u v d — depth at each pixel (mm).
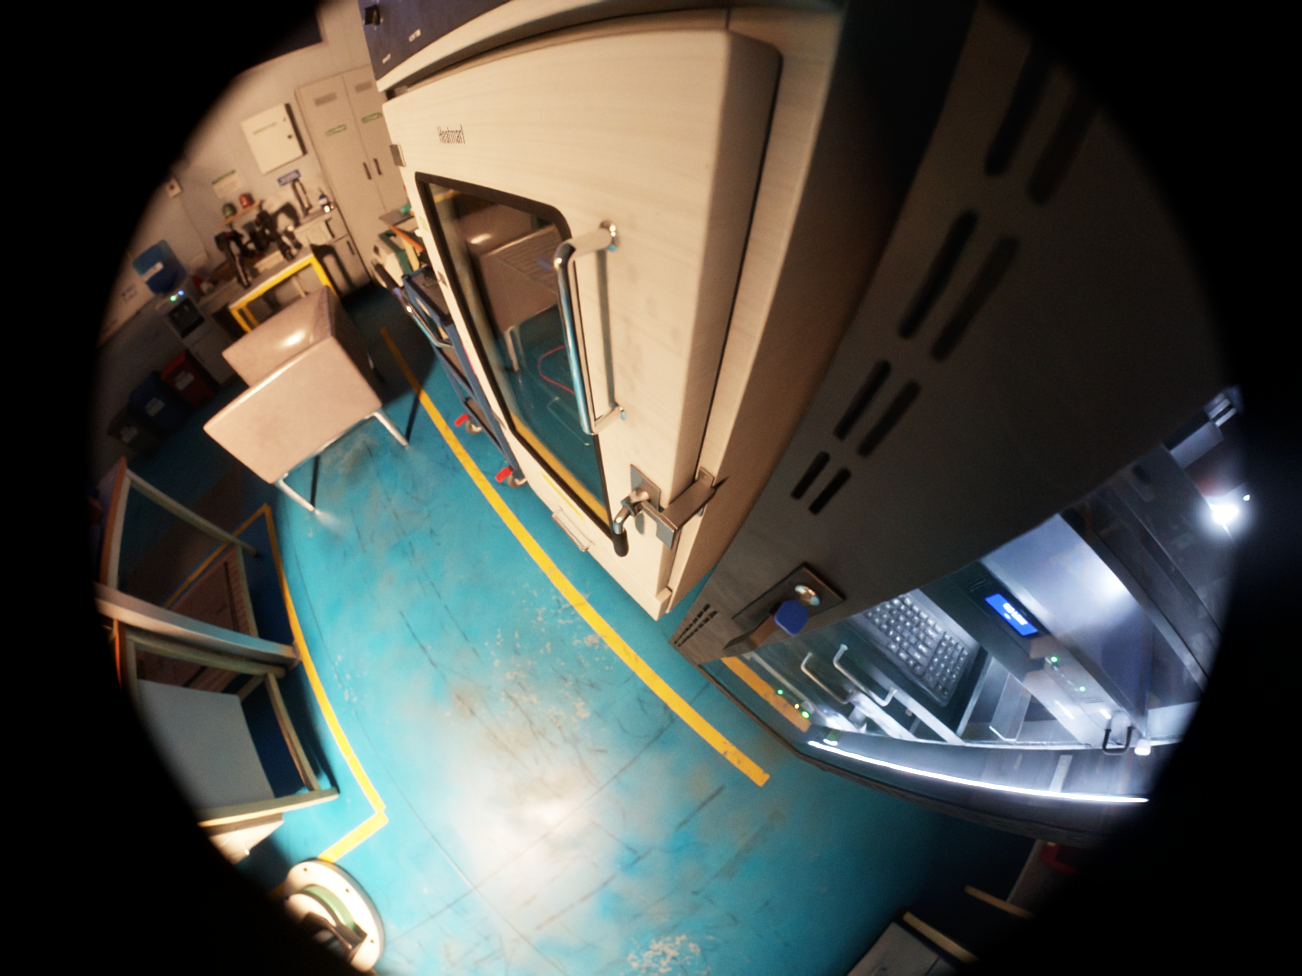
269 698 885
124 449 1271
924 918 591
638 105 138
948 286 87
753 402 349
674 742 1042
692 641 771
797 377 424
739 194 167
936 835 788
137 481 578
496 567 1338
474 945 548
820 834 850
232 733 552
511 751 980
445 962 479
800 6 82
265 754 752
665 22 126
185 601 847
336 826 689
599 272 258
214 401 1767
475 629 1199
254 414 917
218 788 376
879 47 106
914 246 88
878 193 239
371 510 1417
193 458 1461
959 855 720
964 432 111
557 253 203
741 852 827
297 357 959
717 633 559
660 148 151
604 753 1008
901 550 169
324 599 1167
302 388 1034
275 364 1206
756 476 672
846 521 190
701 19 115
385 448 1608
